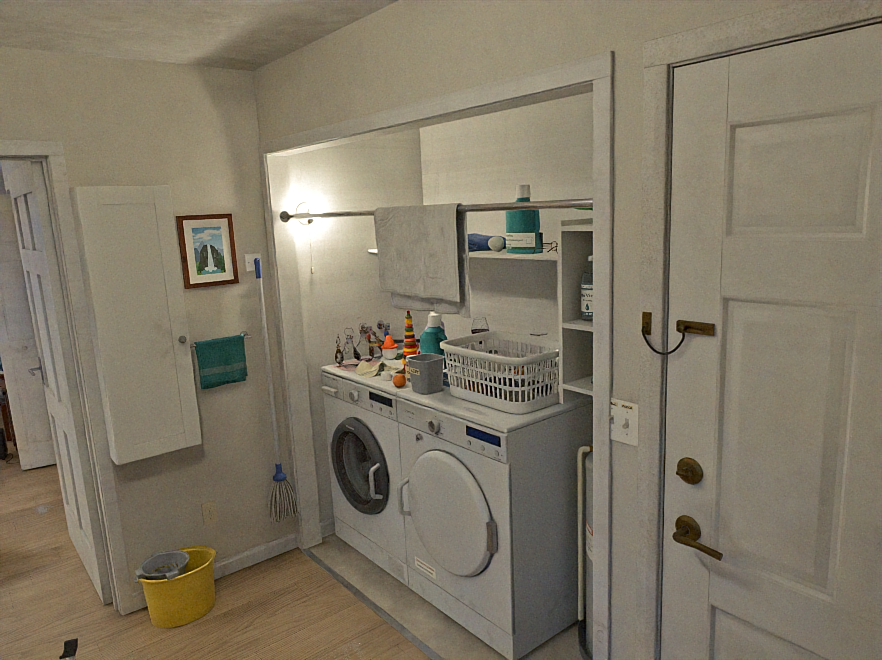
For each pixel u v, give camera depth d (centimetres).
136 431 276.4
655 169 146.5
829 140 119.9
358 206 346.9
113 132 268.9
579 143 281.0
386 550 312.6
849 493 126.7
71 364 280.7
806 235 125.9
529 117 300.9
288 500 332.2
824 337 126.0
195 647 270.1
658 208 147.6
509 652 249.8
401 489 277.8
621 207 156.9
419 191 370.9
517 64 175.4
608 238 159.7
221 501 318.7
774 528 140.0
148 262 271.0
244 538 328.9
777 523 139.3
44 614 298.2
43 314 306.5
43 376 345.4
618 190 156.8
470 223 344.5
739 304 139.1
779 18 121.4
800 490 134.3
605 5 151.5
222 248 301.7
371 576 316.4
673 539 152.5
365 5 214.1
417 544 289.5
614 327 164.1
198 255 295.1
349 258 347.3
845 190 119.3
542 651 257.7
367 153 346.3
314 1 207.6
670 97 142.5
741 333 138.9
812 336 127.7
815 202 123.4
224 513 320.4
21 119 248.5
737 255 136.6
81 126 261.4
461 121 337.4
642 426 160.3
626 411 164.5
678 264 147.6
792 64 122.5
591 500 237.5
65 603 306.1
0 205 443.0
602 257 162.0
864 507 125.0
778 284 131.0
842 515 128.6
